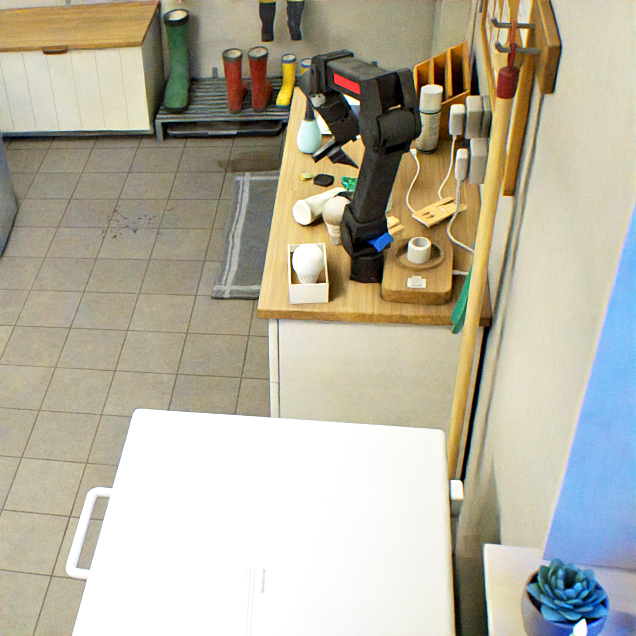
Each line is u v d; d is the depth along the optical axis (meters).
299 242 2.053
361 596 1.413
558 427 1.170
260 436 1.679
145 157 4.112
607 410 1.002
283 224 2.111
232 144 4.077
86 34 4.027
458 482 1.553
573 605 1.043
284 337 1.959
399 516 1.507
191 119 4.090
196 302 3.328
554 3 1.337
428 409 1.988
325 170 2.244
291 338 1.956
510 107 1.382
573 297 1.125
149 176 3.992
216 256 3.507
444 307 1.828
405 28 4.009
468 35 2.389
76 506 2.733
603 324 0.936
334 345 1.940
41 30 4.135
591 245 1.049
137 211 3.811
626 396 0.984
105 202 3.898
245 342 3.135
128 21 4.058
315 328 1.924
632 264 0.887
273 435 1.676
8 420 3.040
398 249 1.921
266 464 1.629
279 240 2.070
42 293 3.509
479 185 2.103
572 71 1.194
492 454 1.705
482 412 1.866
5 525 2.723
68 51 4.017
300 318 1.902
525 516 1.358
